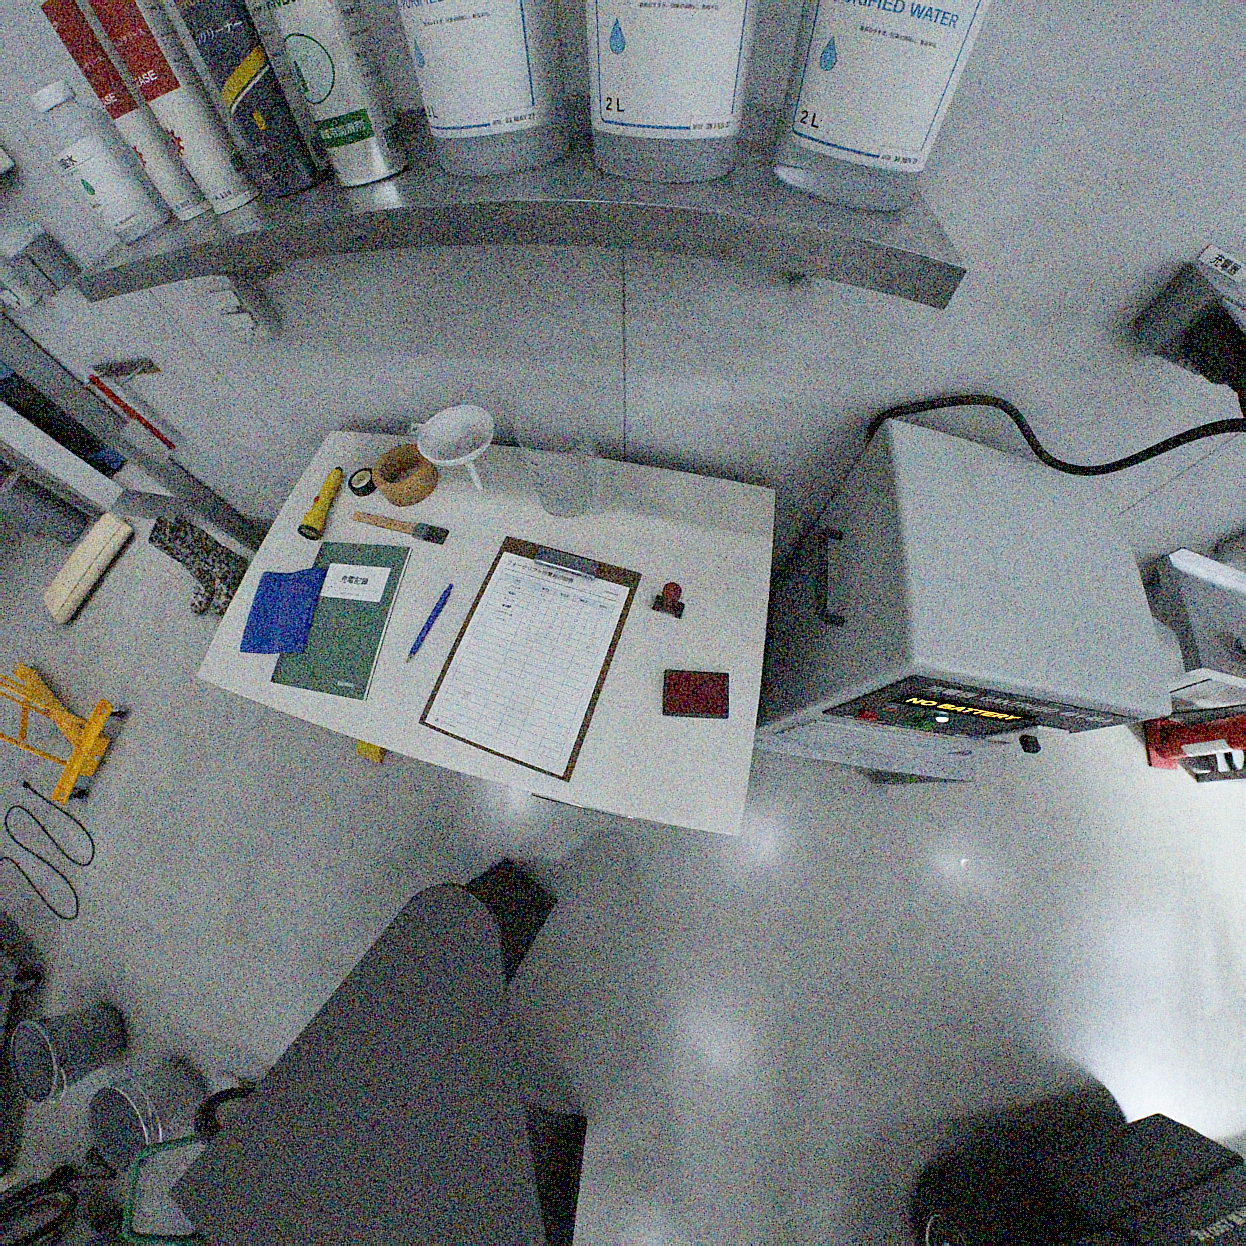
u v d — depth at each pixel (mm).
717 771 551
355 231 267
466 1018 483
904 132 186
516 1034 1012
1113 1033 865
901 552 426
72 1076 668
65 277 457
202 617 1547
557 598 646
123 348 668
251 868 1175
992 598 397
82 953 988
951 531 430
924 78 156
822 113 194
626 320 531
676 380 608
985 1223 531
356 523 715
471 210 249
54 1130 686
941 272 219
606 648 615
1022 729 478
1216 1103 668
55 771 1260
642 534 693
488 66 195
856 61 160
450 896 551
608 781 549
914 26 133
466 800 1286
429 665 613
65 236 413
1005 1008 960
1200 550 544
